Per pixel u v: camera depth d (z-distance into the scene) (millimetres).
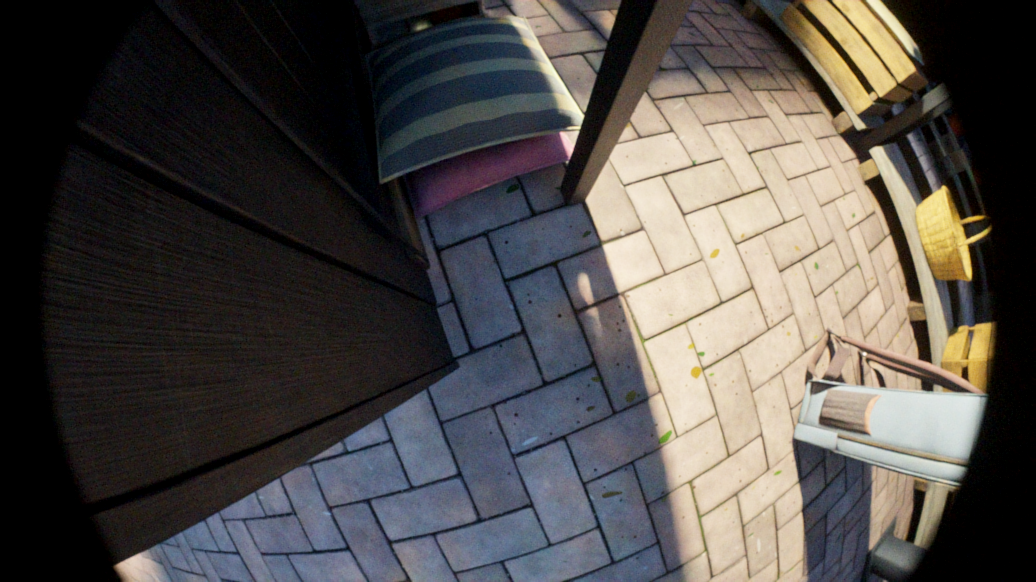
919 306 443
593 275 503
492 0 619
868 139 509
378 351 217
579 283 501
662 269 508
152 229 56
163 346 55
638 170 533
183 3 59
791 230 522
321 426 117
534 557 428
